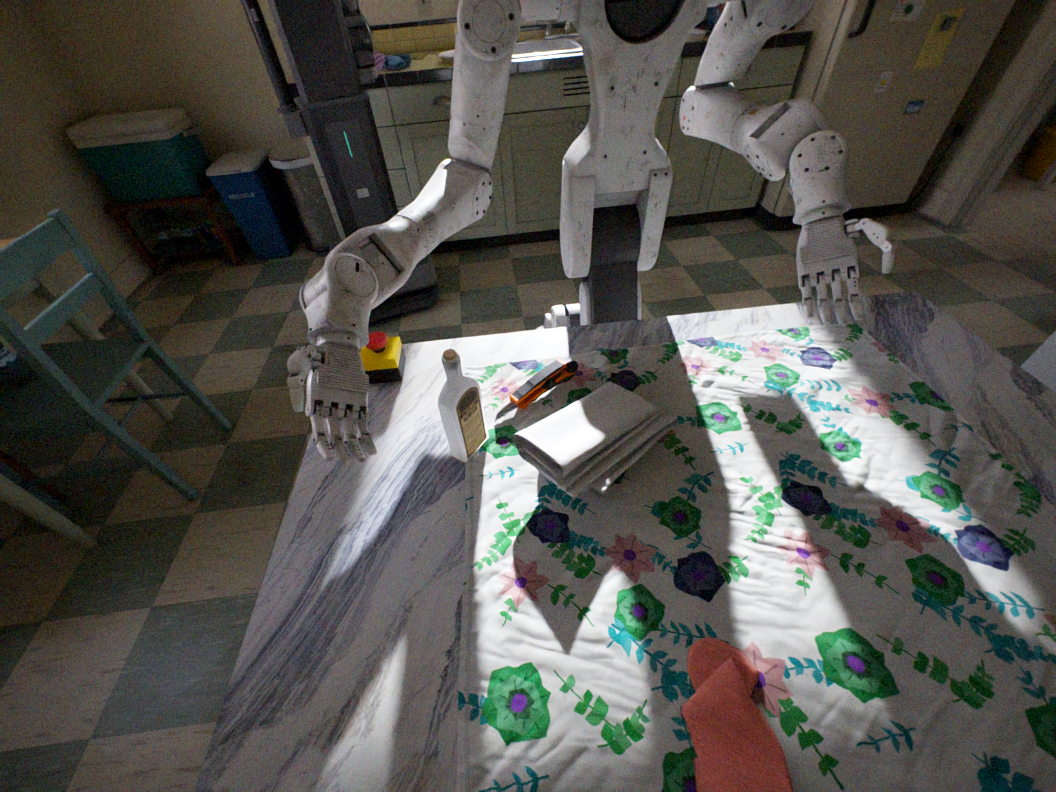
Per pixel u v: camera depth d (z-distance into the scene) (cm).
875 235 65.1
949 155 246.8
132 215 267.7
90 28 223.9
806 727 42.3
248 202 253.5
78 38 226.0
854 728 42.0
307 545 59.5
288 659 49.7
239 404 184.5
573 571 54.5
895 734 41.5
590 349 84.9
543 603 52.0
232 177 243.1
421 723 44.6
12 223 198.8
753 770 39.9
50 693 112.0
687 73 211.8
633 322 90.1
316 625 52.1
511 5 63.2
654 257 96.9
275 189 267.5
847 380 74.5
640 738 42.6
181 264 282.6
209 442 170.2
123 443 129.1
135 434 176.0
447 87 205.5
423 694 46.4
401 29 236.0
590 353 83.7
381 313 214.8
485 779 41.2
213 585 129.3
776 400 72.3
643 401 70.3
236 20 227.7
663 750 41.8
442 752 42.9
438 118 213.7
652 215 89.7
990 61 222.2
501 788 40.7
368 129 166.9
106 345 141.9
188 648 117.4
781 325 86.3
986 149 227.5
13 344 103.1
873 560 53.0
